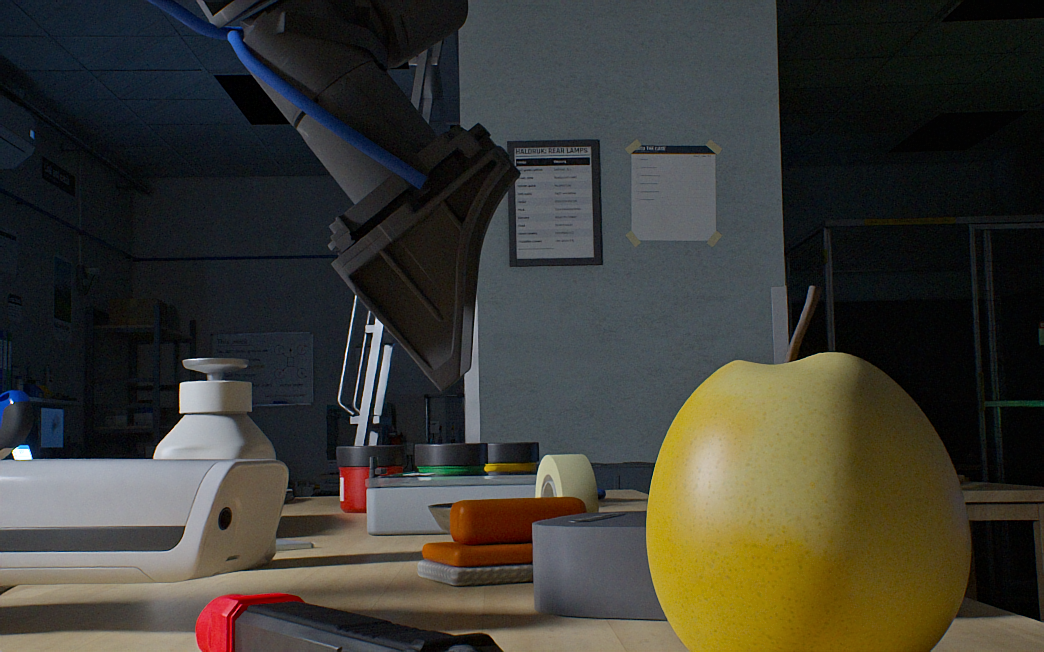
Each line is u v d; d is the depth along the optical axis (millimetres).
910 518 324
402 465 1341
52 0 6175
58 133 8136
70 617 539
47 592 641
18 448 6747
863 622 321
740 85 3506
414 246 704
